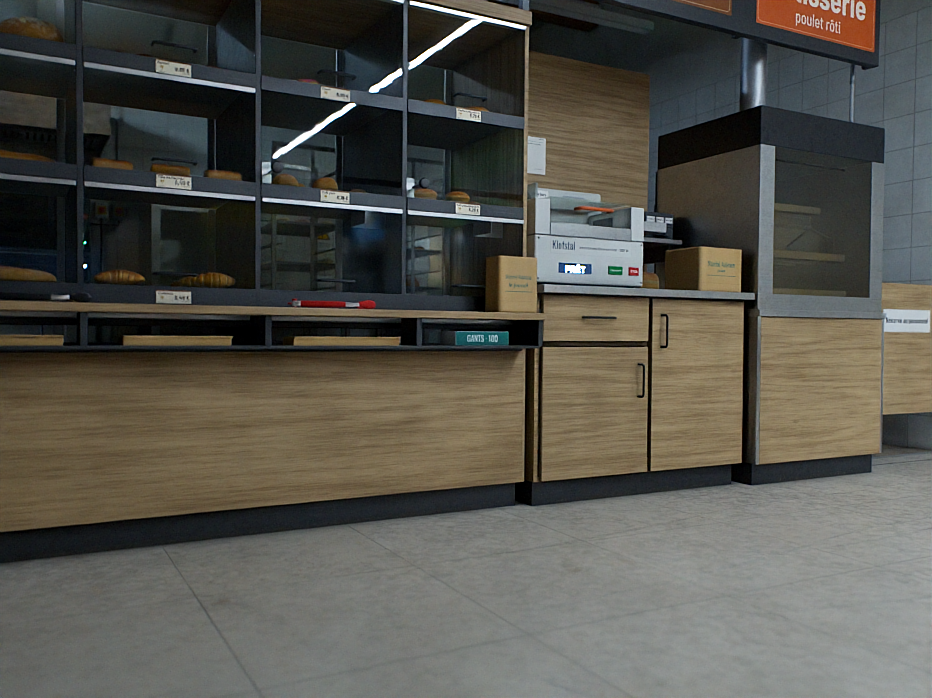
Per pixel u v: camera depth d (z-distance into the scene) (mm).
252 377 2624
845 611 1999
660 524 2881
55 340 2243
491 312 2871
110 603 2009
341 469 2774
